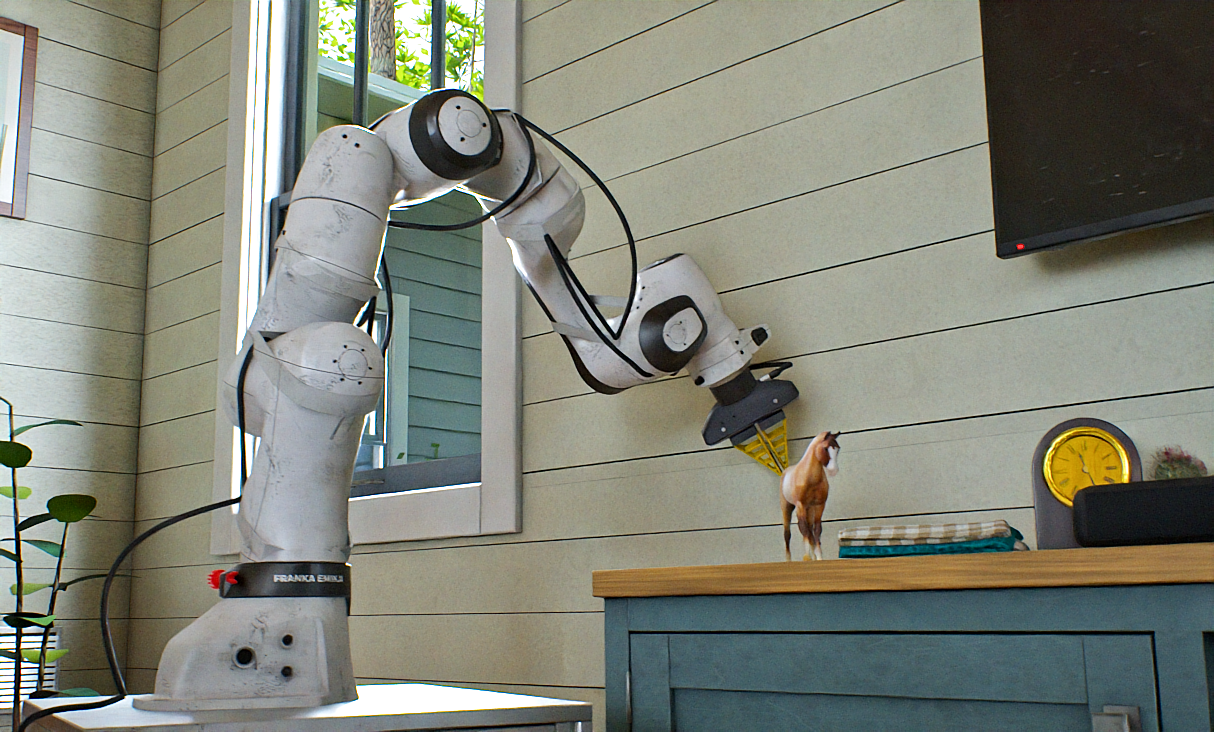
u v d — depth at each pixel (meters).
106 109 3.390
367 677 2.530
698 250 2.056
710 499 1.978
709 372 1.737
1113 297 1.573
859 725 1.230
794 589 1.267
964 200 1.732
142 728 1.049
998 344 1.672
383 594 2.527
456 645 2.355
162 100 3.470
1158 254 1.541
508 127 1.560
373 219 1.425
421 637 2.428
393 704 1.270
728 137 2.040
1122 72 1.469
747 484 1.931
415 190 1.511
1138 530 1.177
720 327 1.731
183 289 3.257
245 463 1.388
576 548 2.169
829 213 1.885
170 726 1.060
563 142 2.314
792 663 1.283
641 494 2.079
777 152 1.967
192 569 3.059
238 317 3.009
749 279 1.975
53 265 3.233
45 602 3.109
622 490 2.110
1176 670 1.026
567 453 2.211
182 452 3.161
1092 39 1.500
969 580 1.138
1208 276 1.497
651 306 1.674
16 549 2.772
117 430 3.295
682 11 2.144
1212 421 1.475
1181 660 1.024
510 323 2.325
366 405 1.320
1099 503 1.206
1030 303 1.648
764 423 1.783
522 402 2.307
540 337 2.294
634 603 1.439
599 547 2.131
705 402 2.008
